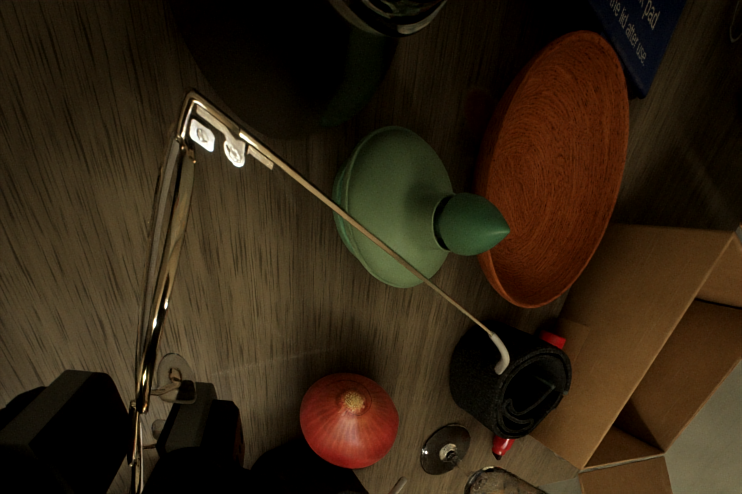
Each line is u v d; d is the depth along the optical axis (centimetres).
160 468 6.1
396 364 25.3
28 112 11.0
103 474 7.7
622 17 17.4
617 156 19.5
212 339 17.8
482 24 16.0
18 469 5.7
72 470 6.6
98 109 11.7
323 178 16.2
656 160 27.0
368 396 19.0
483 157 16.0
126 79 11.7
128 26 11.1
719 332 40.7
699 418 90.4
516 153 19.8
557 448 34.5
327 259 18.5
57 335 14.6
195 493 5.9
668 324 24.7
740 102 28.1
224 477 6.5
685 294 23.6
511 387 28.6
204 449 6.8
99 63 11.2
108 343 15.6
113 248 13.9
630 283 26.4
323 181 16.3
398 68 15.3
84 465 7.0
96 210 13.1
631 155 25.3
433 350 26.4
